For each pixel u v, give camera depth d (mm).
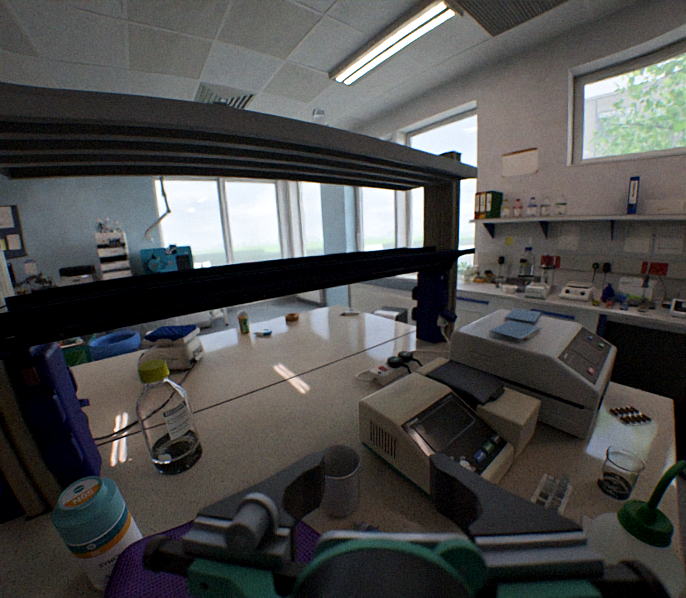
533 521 89
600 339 658
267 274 479
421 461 419
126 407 722
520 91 1978
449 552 67
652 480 389
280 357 1027
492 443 458
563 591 65
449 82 2435
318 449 559
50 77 1699
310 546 361
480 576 64
